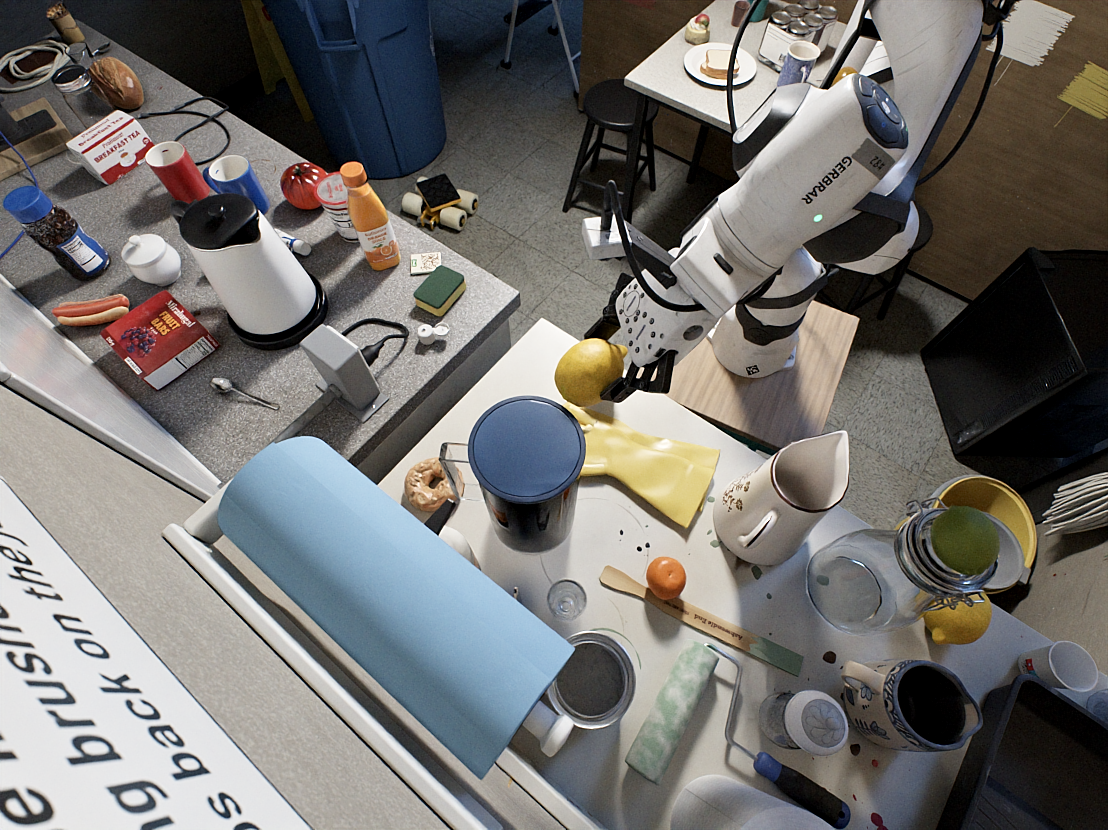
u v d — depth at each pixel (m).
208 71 2.514
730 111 0.571
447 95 2.754
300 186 1.060
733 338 1.008
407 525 0.393
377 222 0.955
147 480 0.516
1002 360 1.664
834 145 0.397
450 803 0.315
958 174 1.864
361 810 0.246
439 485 0.830
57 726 0.144
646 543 0.818
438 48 2.938
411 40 2.049
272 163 1.188
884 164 0.402
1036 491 1.737
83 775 0.136
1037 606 1.365
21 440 0.333
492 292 1.029
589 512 0.840
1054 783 0.680
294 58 2.053
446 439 0.893
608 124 1.964
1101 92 1.488
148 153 1.061
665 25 2.118
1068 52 1.474
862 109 0.385
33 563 0.210
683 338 0.542
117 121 1.132
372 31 1.915
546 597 0.783
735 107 1.538
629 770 0.688
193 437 0.892
